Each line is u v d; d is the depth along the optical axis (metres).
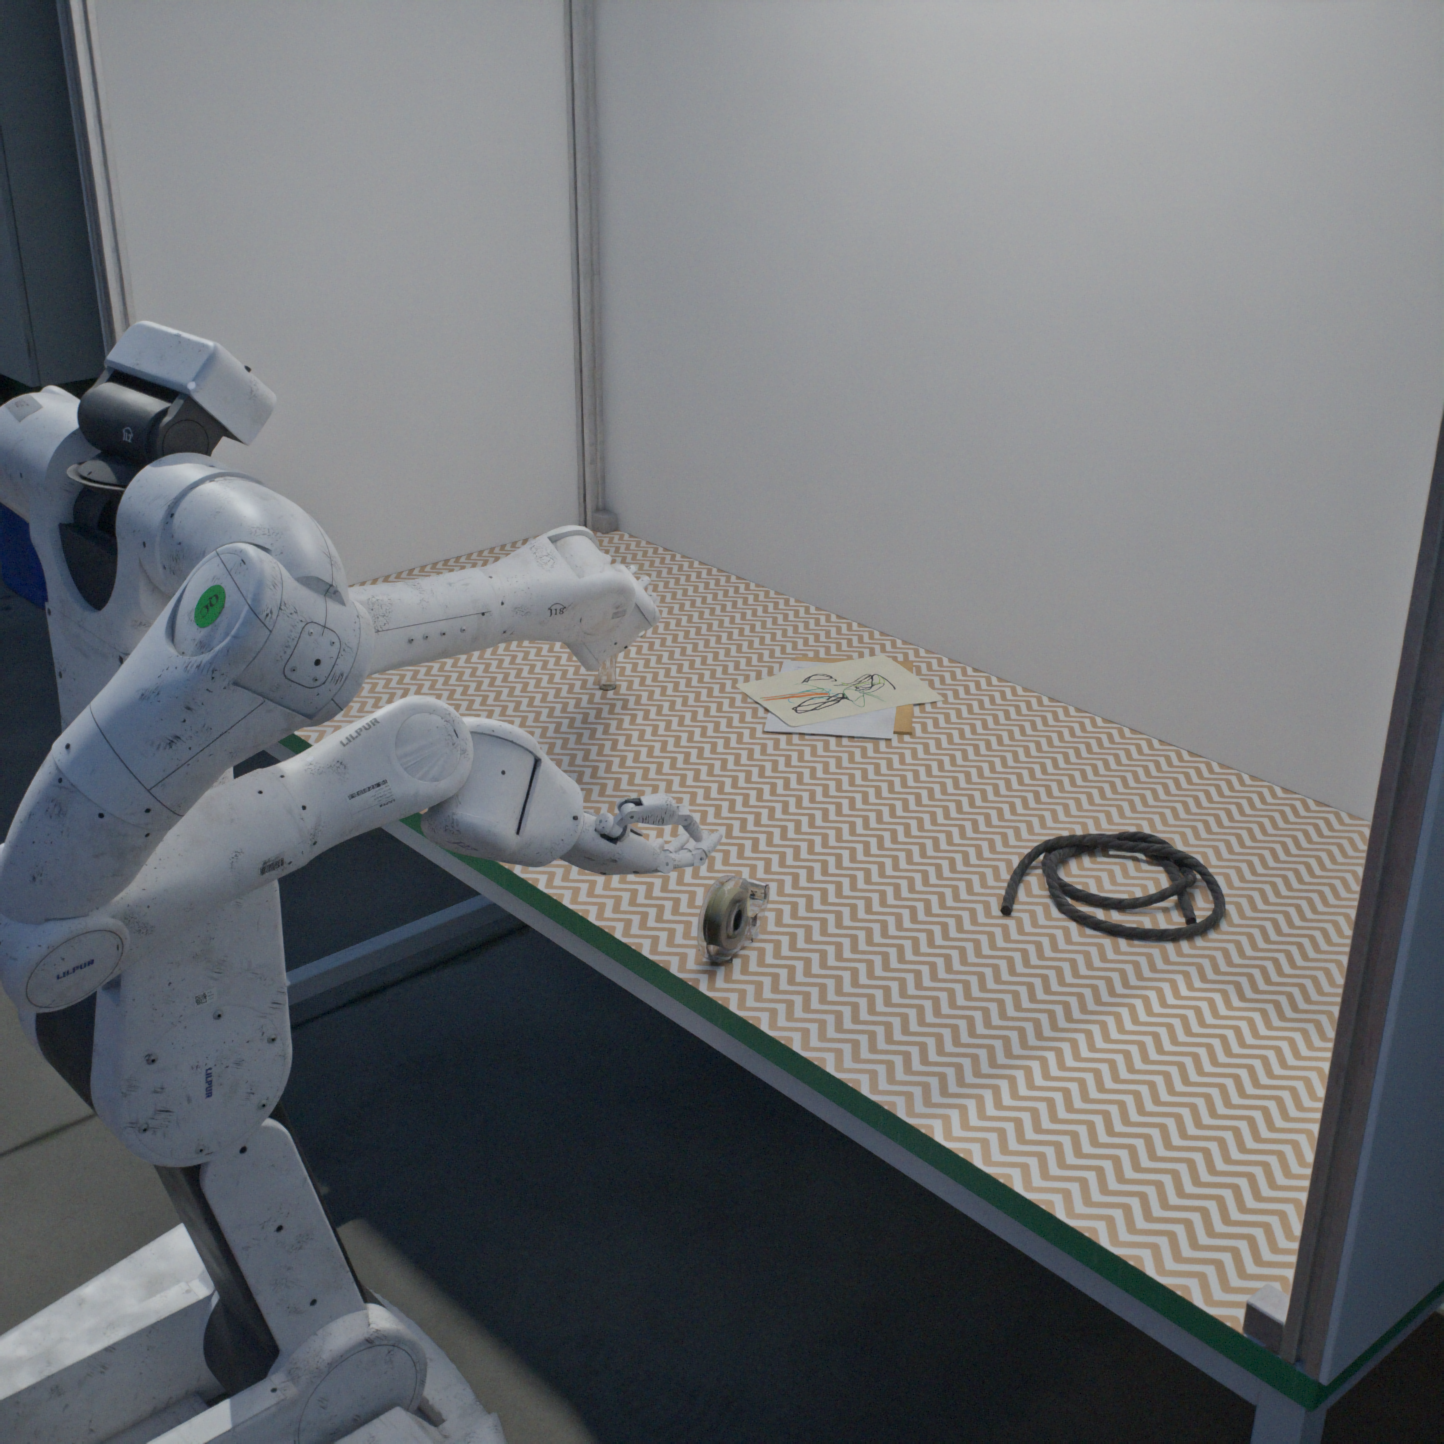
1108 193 1.925
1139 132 1.876
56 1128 2.675
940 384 2.179
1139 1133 1.421
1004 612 2.203
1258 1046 1.528
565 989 3.013
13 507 1.510
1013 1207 1.366
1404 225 1.690
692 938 1.684
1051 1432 2.150
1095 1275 1.333
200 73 2.165
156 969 1.379
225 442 2.339
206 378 1.294
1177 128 1.842
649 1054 2.845
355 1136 2.658
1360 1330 1.191
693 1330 2.301
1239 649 1.959
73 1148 2.632
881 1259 2.421
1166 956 1.657
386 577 2.564
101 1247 2.441
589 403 2.676
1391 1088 1.093
